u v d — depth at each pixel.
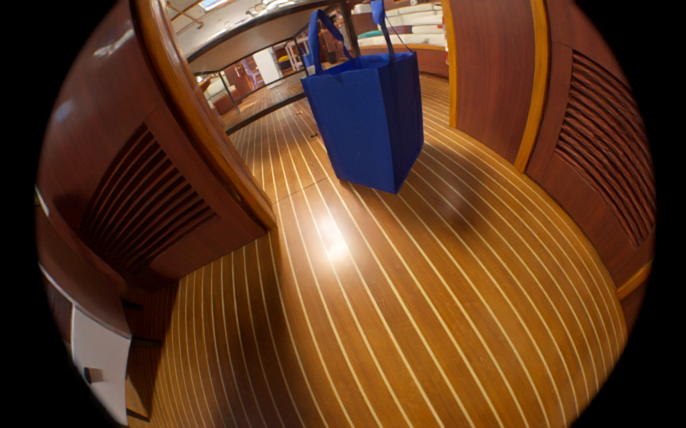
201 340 0.408
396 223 0.535
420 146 0.715
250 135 1.386
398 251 0.480
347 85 0.377
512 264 0.358
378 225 0.546
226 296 0.503
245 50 1.384
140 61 0.138
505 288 0.331
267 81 2.959
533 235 0.376
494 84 0.444
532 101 0.332
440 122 0.836
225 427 0.207
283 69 5.269
